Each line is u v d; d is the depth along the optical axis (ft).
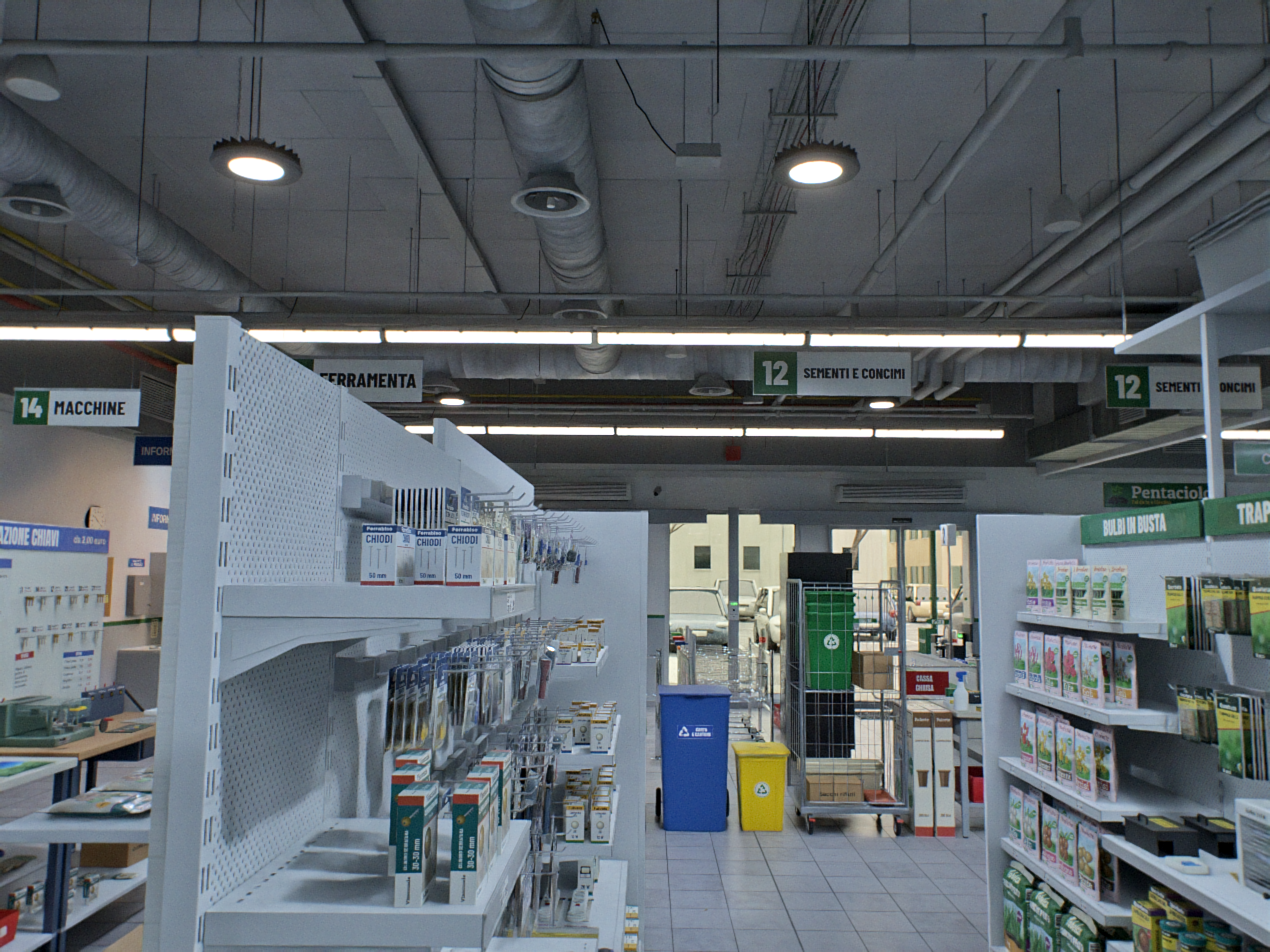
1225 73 17.695
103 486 33.374
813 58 12.550
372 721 5.786
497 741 10.680
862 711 42.469
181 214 25.084
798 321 22.483
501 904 3.992
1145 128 19.833
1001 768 14.524
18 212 18.497
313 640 3.702
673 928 16.242
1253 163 16.762
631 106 19.047
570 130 15.579
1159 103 18.808
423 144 20.275
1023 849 13.814
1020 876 13.720
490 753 4.542
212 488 3.697
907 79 17.924
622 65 17.517
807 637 23.074
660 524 44.120
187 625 3.647
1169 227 25.382
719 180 22.539
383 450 5.969
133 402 24.212
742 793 22.501
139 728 16.789
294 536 4.482
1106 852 11.790
